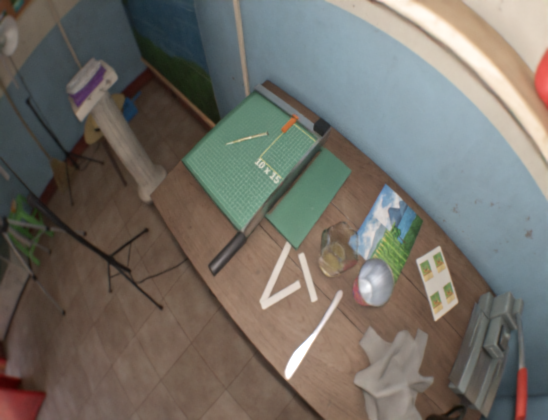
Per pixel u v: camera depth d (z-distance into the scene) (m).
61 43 1.028
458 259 0.527
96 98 0.777
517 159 0.278
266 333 0.486
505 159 0.306
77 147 1.661
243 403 1.045
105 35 1.370
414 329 0.471
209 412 1.018
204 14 0.794
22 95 0.879
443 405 0.385
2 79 0.611
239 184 0.591
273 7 0.554
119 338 1.146
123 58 1.660
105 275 1.299
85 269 1.309
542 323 0.315
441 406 0.385
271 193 0.580
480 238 0.456
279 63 0.696
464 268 0.516
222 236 0.573
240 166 0.612
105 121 0.926
